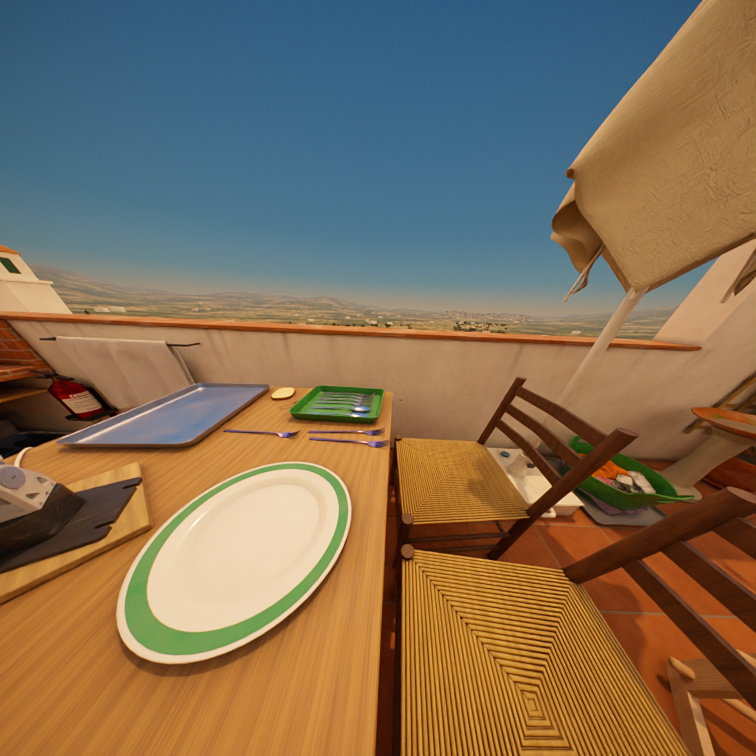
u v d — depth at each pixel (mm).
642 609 675
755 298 837
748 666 253
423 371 1062
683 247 459
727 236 421
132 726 163
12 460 416
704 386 1072
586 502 1054
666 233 470
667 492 948
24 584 231
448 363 1033
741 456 1185
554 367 1032
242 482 373
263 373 1092
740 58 372
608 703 312
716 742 466
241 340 991
